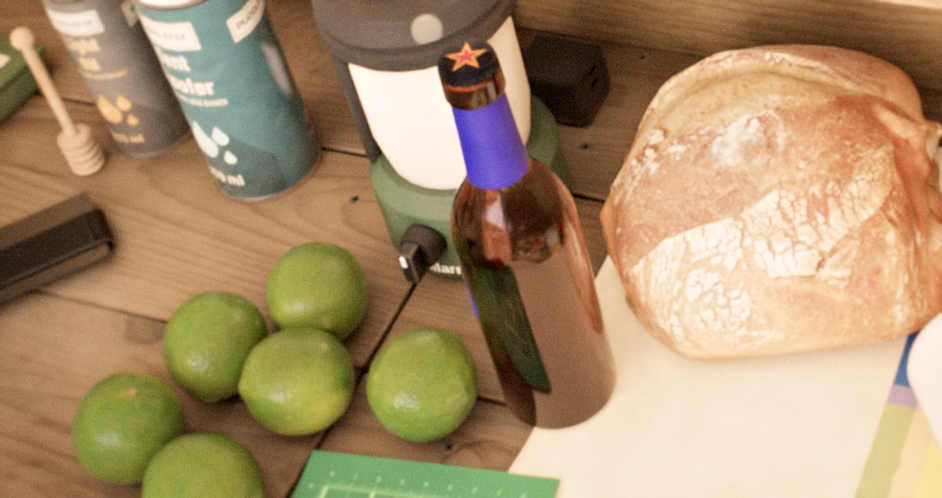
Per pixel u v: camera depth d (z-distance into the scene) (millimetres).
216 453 820
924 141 859
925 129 859
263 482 868
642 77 1040
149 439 848
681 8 1022
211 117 970
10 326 978
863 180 831
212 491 811
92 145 1050
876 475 809
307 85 1088
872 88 894
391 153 902
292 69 1102
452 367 838
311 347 858
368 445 873
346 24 830
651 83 1034
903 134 856
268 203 1015
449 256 927
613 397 867
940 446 763
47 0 982
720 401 855
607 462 840
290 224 999
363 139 925
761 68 893
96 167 1059
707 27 1024
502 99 736
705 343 842
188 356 875
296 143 1006
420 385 832
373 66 836
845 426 832
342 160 1032
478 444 862
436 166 892
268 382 849
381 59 831
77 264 989
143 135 1050
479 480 841
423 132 875
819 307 821
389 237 978
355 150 1037
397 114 870
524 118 909
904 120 860
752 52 898
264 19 958
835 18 978
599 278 927
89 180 1057
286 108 990
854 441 825
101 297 982
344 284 896
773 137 841
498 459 853
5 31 1183
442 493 839
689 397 860
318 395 851
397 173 924
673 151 856
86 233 1004
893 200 831
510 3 850
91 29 992
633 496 823
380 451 869
